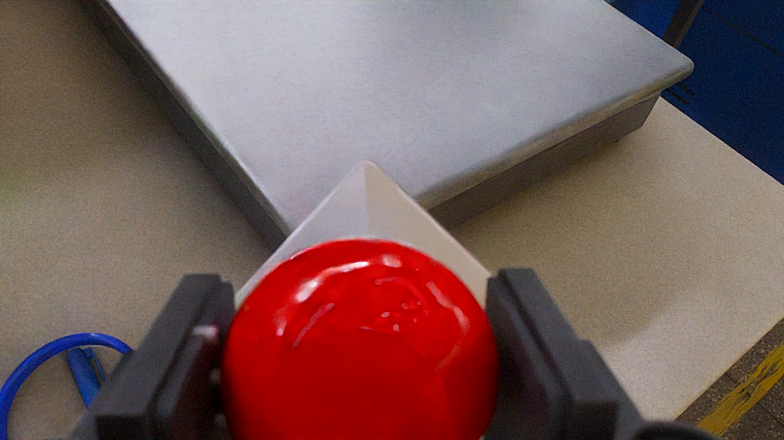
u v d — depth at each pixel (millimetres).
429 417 80
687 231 474
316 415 80
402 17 458
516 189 446
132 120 468
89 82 487
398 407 80
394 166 361
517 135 392
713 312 429
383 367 79
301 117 376
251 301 87
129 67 504
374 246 88
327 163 355
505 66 437
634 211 480
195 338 84
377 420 80
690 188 505
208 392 86
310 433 80
